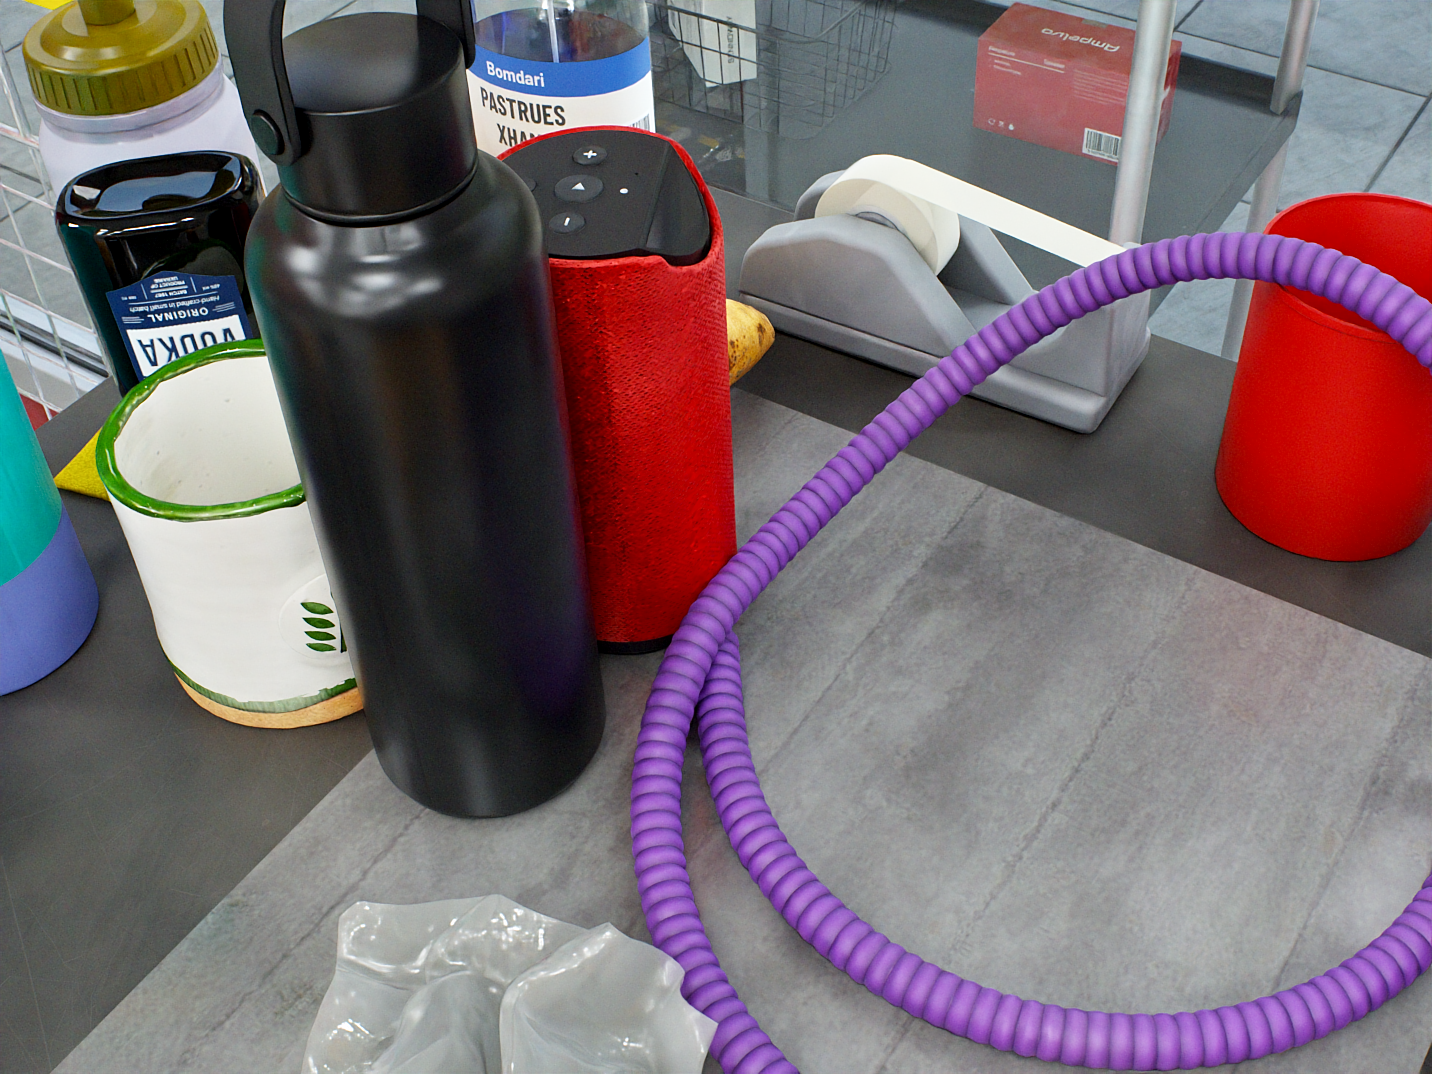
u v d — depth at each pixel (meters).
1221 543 0.605
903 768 0.538
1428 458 0.567
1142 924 0.494
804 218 0.708
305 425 0.427
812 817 0.526
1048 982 0.482
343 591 0.471
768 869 0.497
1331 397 0.551
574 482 0.475
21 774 0.552
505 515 0.445
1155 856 0.511
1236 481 0.605
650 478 0.521
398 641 0.471
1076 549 0.604
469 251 0.398
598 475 0.518
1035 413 0.650
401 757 0.514
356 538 0.447
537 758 0.512
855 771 0.538
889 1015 0.477
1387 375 0.538
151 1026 0.483
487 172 0.412
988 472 0.637
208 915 0.509
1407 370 0.536
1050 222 0.637
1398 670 0.558
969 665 0.568
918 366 0.667
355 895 0.512
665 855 0.498
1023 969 0.485
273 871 0.520
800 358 0.689
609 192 0.489
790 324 0.690
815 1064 0.467
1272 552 0.601
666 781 0.514
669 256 0.477
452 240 0.398
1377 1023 0.468
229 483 0.577
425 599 0.457
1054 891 0.503
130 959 0.501
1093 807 0.524
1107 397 0.642
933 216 0.649
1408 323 0.512
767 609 0.589
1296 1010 0.455
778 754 0.544
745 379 0.681
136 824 0.536
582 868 0.516
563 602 0.484
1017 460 0.641
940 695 0.559
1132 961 0.485
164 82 0.564
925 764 0.539
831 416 0.663
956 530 0.613
